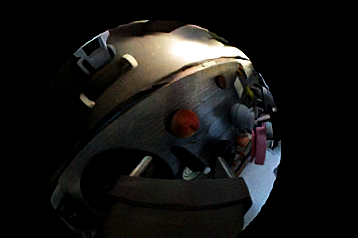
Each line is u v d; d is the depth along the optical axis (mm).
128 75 991
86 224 403
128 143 322
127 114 291
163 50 976
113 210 51
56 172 765
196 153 442
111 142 302
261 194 314
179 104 335
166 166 397
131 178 76
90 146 280
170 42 938
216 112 407
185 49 1041
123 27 564
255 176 450
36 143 616
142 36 790
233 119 415
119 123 292
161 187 66
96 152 293
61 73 564
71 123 926
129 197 59
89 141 276
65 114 853
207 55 1166
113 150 307
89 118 1005
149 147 352
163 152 379
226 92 393
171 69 1119
